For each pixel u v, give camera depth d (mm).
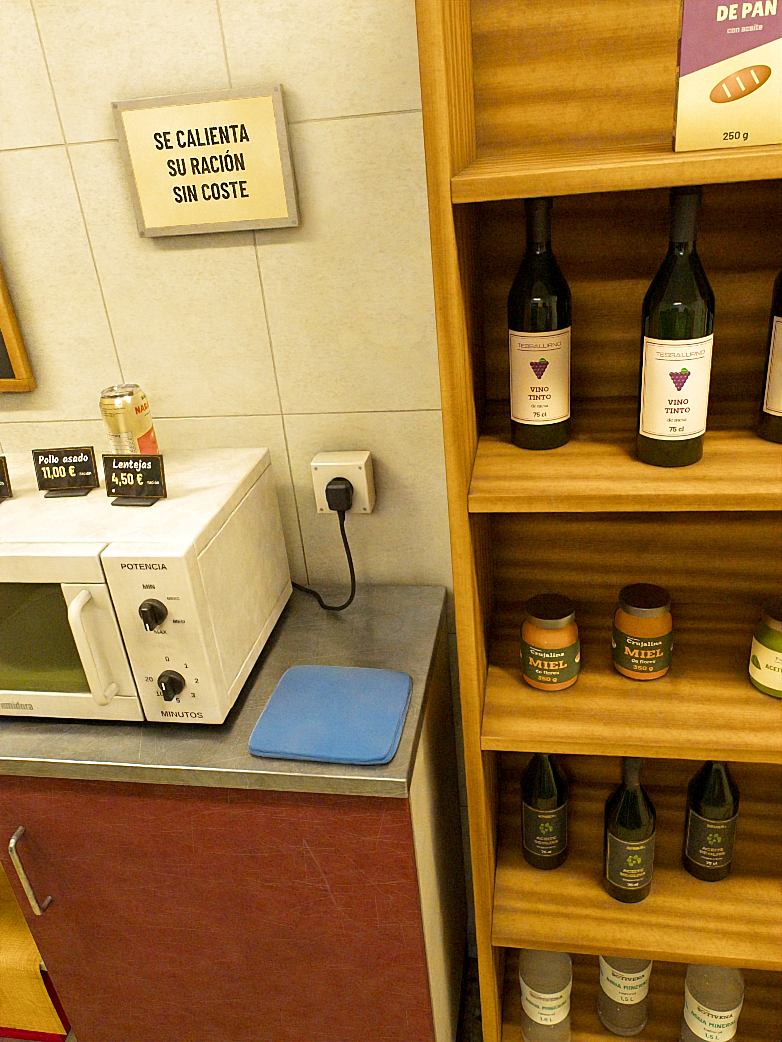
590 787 1453
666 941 1177
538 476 919
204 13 1029
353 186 1093
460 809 1576
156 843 1099
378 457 1268
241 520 1120
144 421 1168
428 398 1211
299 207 1117
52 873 1165
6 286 1226
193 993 1243
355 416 1243
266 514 1219
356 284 1152
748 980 1503
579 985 1522
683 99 780
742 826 1348
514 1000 1508
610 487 877
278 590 1271
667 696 1080
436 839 1235
